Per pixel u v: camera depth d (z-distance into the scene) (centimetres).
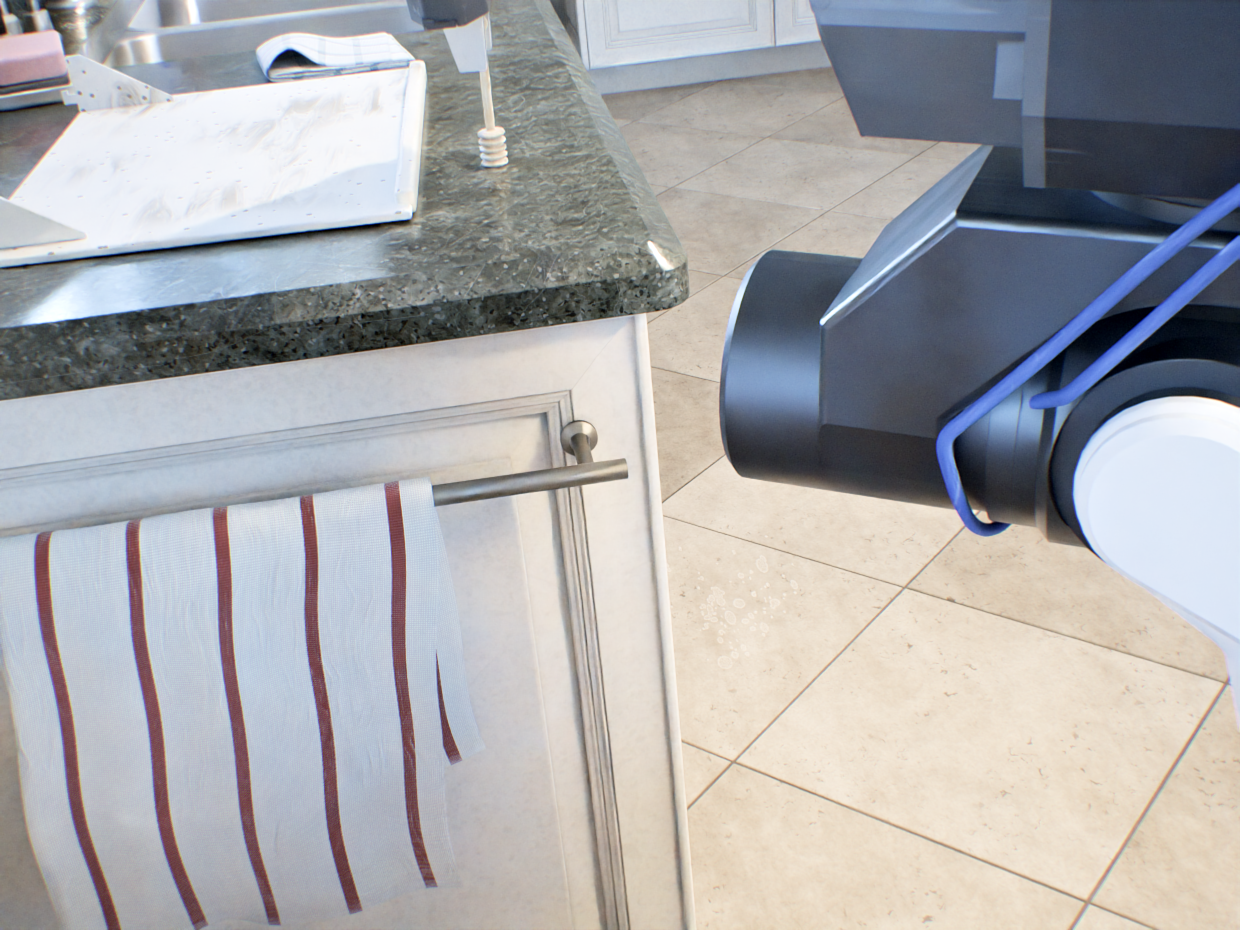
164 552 95.7
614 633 111.6
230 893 108.6
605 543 108.0
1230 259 56.3
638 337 100.7
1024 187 63.9
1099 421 64.3
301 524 96.4
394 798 107.2
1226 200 54.6
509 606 109.2
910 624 215.4
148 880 106.3
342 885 108.9
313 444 102.6
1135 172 56.2
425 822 108.2
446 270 97.1
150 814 103.9
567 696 114.6
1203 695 195.9
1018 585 221.4
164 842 105.2
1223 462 59.9
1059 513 66.8
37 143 133.5
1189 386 62.1
